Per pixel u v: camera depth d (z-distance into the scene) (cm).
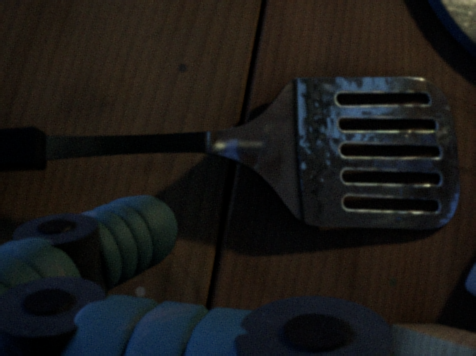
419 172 30.0
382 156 30.1
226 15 29.3
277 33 29.8
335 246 28.9
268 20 29.8
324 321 5.3
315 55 30.0
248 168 26.0
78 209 26.6
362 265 29.1
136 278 26.7
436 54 31.8
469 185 31.1
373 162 29.1
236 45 29.2
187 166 27.9
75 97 27.2
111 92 27.6
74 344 5.3
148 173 27.5
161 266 27.1
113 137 24.4
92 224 8.7
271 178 26.6
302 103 28.3
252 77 29.3
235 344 5.1
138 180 27.3
